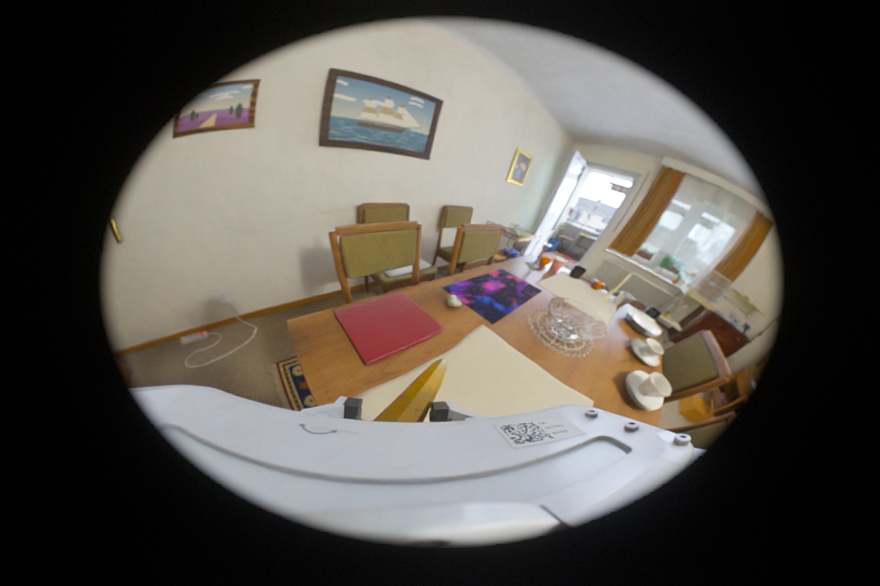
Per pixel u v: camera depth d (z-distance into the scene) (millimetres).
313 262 1121
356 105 555
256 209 677
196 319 710
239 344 816
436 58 447
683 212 1199
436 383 114
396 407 87
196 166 335
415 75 523
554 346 443
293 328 356
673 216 1332
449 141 1022
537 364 383
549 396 305
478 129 1041
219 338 788
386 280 1046
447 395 294
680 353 399
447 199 1442
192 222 474
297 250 990
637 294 1971
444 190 1352
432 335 420
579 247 3839
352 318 413
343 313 421
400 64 429
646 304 1914
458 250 875
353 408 78
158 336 502
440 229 1550
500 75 672
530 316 547
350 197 973
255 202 650
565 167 1698
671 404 726
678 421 557
